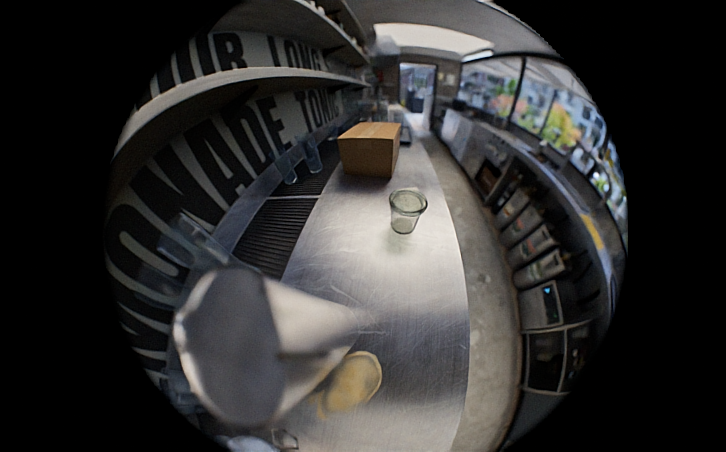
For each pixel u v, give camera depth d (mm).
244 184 380
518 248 913
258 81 157
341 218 376
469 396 441
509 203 1056
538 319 495
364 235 336
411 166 519
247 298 54
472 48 810
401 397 132
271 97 368
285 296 65
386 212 375
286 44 266
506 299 836
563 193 400
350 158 444
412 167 514
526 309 652
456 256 279
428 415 100
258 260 311
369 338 203
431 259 283
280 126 478
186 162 168
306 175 537
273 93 365
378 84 2711
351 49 572
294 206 425
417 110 5693
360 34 618
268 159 466
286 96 442
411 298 240
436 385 136
